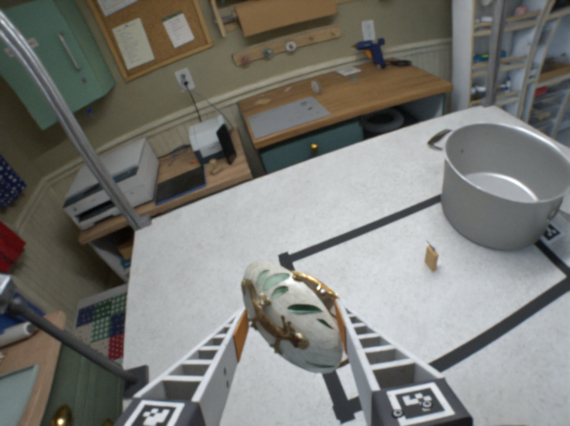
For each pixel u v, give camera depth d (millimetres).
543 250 503
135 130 1419
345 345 157
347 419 405
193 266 714
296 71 1445
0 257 927
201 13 1152
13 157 1202
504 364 389
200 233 794
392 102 1113
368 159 852
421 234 622
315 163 897
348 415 409
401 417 77
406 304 520
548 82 1229
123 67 1205
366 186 772
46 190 1407
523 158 596
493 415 344
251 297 197
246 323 193
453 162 665
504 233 498
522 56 1094
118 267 1430
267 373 490
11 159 1186
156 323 616
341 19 1329
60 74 966
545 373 358
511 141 600
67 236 1519
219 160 1341
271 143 1107
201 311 615
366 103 1122
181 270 713
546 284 454
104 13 1022
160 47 1207
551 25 1036
